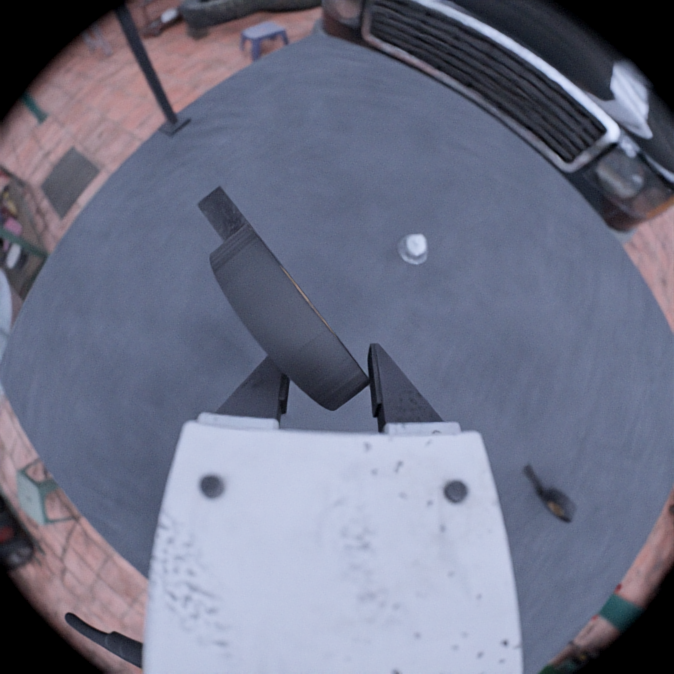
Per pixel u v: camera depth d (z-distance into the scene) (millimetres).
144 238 472
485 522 58
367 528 57
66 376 431
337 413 462
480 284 502
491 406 479
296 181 502
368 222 500
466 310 495
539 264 518
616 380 507
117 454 426
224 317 467
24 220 1040
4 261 1002
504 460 470
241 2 1186
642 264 1515
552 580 444
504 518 458
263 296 97
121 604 1015
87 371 437
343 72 550
